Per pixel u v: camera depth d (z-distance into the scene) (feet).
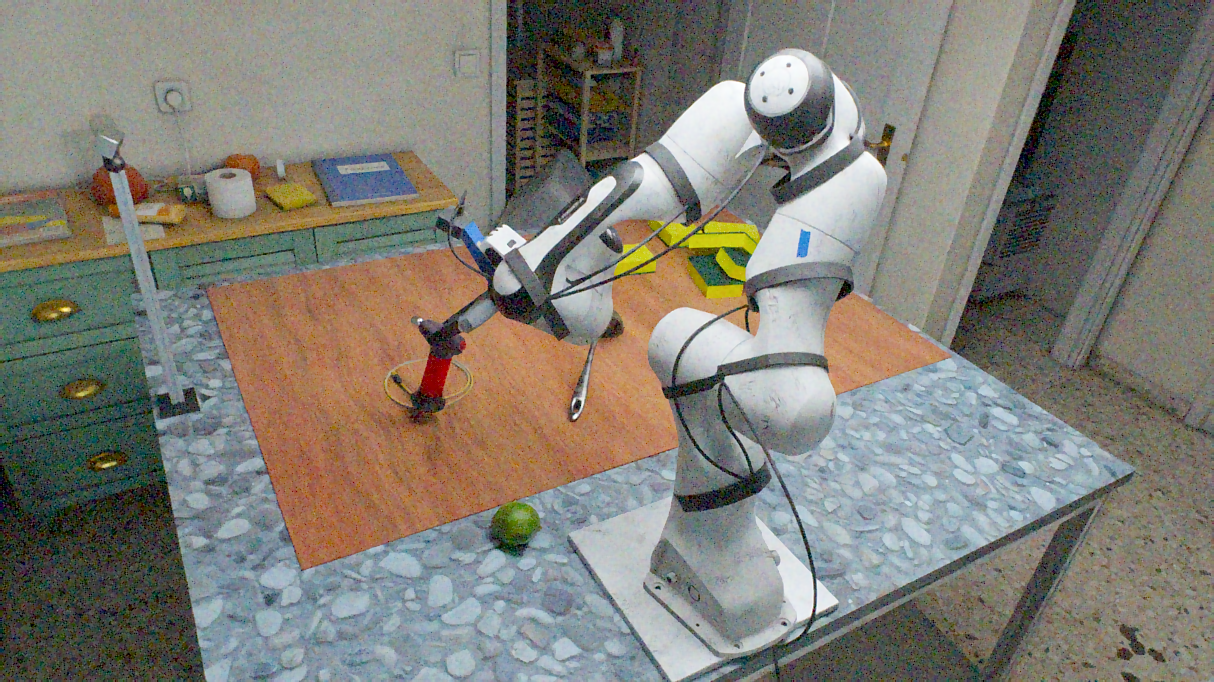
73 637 6.666
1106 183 11.619
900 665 6.154
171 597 7.062
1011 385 10.890
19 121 6.893
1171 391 10.575
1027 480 4.673
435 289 5.926
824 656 6.167
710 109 3.334
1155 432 10.252
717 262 6.376
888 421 5.040
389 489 4.197
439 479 4.287
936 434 4.968
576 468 4.442
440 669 3.369
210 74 7.424
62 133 7.090
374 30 7.933
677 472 3.533
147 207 6.791
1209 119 9.531
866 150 8.474
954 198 8.155
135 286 6.761
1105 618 7.685
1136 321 10.763
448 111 8.728
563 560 3.907
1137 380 10.883
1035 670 7.136
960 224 8.232
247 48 7.465
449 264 6.258
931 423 5.058
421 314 5.627
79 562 7.293
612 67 12.144
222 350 5.110
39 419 6.929
